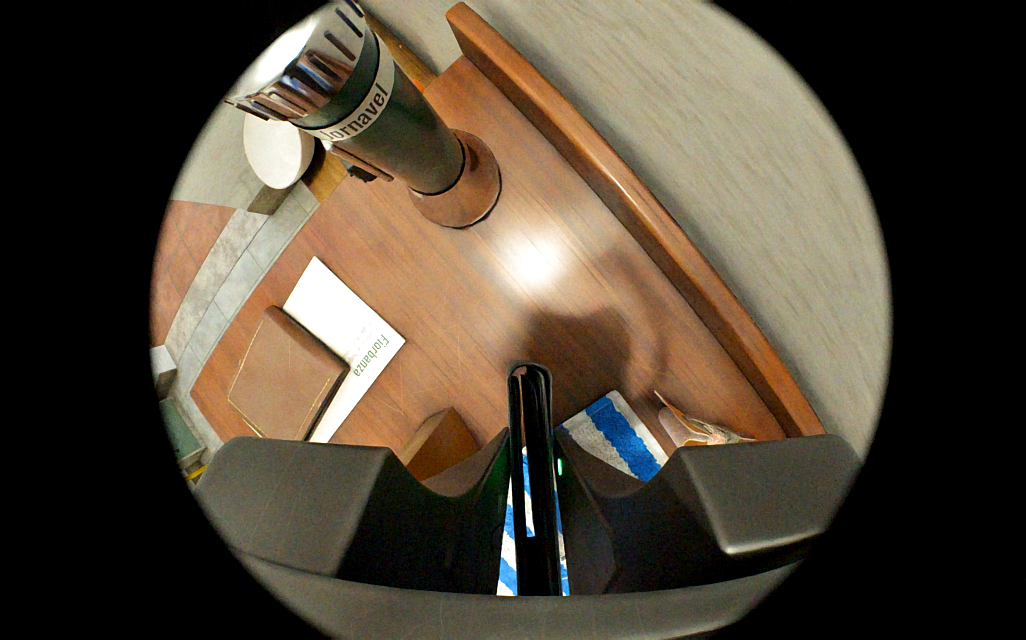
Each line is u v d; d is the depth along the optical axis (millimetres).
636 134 174
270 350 252
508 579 281
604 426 248
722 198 150
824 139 76
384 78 93
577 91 191
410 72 510
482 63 203
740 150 114
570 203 231
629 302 237
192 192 756
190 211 1149
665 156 166
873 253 86
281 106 73
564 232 235
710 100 108
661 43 104
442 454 216
